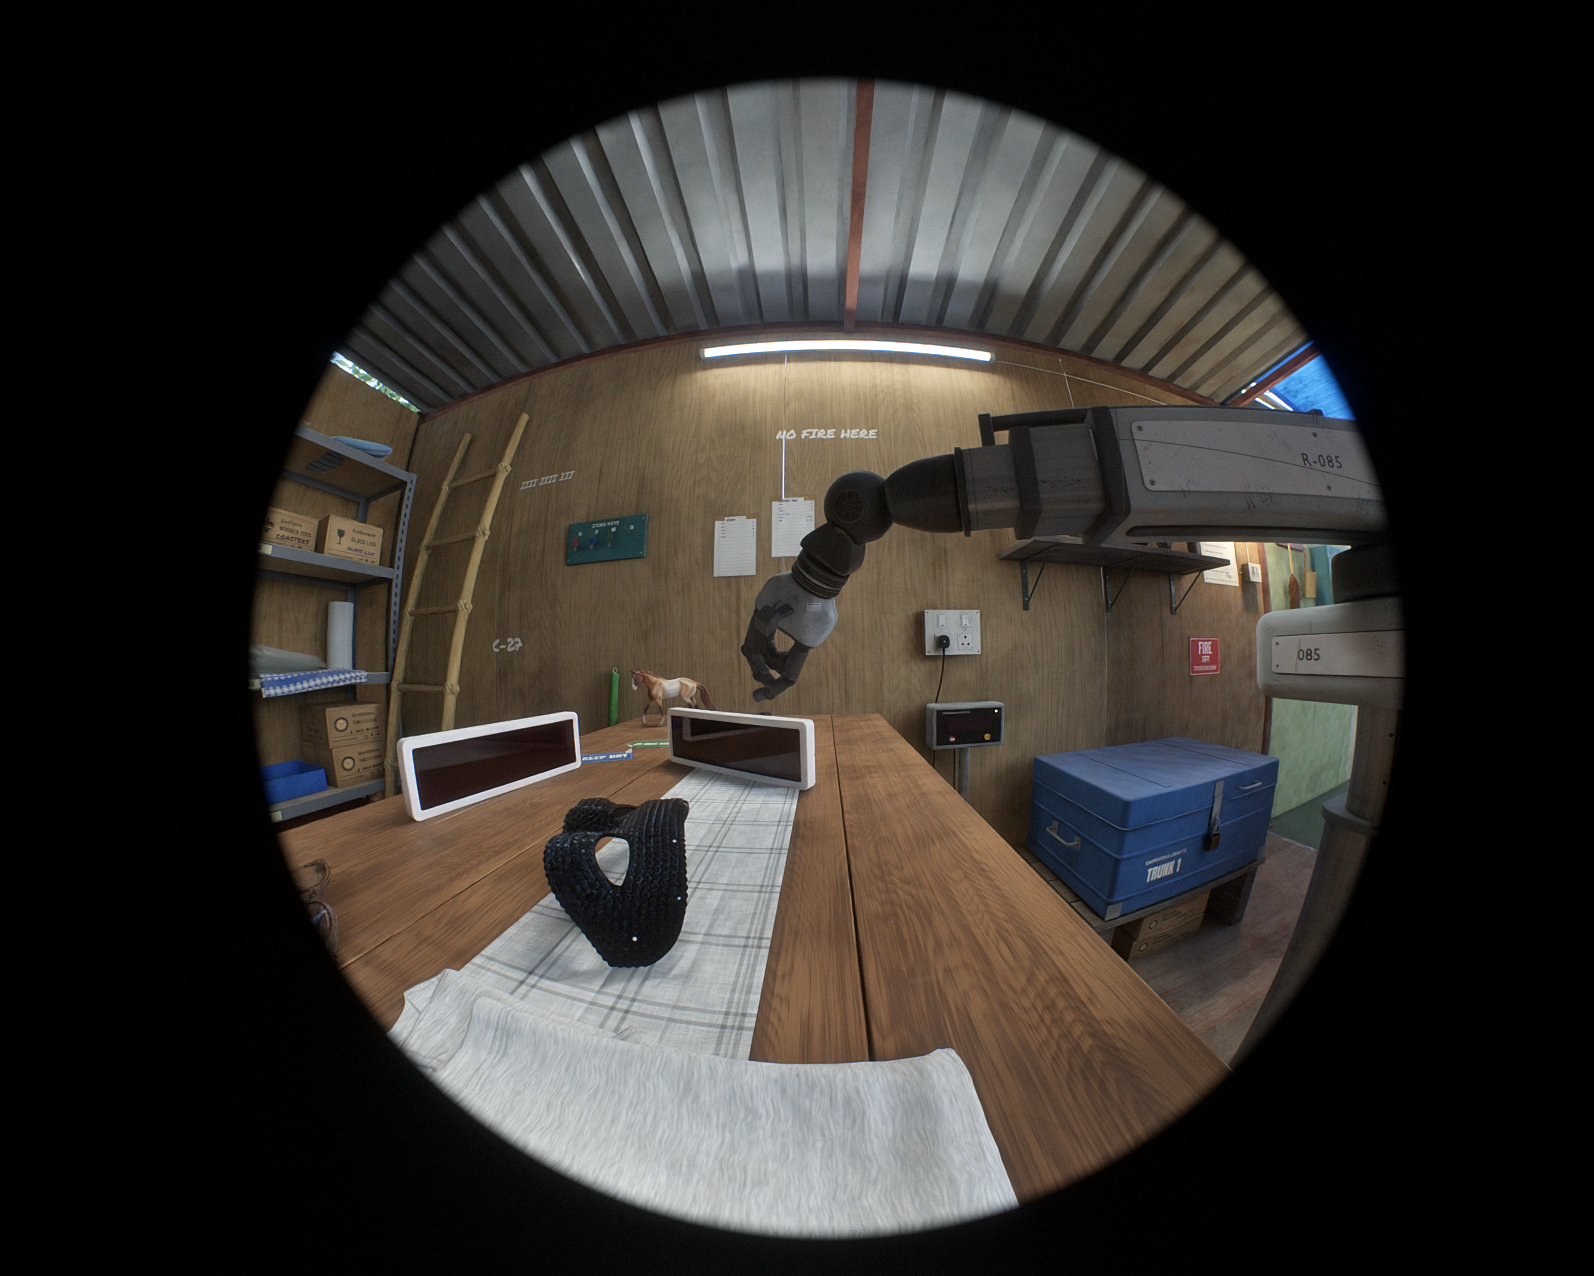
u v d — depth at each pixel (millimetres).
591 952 159
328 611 805
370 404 866
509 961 134
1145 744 1118
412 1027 71
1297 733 1219
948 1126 68
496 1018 86
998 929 187
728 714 526
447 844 234
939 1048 112
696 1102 78
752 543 1193
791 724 471
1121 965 134
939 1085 85
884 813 386
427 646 1181
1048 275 895
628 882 176
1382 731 183
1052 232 707
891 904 226
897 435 1199
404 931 124
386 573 910
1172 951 727
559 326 1021
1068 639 1203
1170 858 698
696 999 139
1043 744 1202
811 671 1196
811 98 390
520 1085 66
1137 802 695
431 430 1179
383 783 865
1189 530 221
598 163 480
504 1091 61
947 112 404
